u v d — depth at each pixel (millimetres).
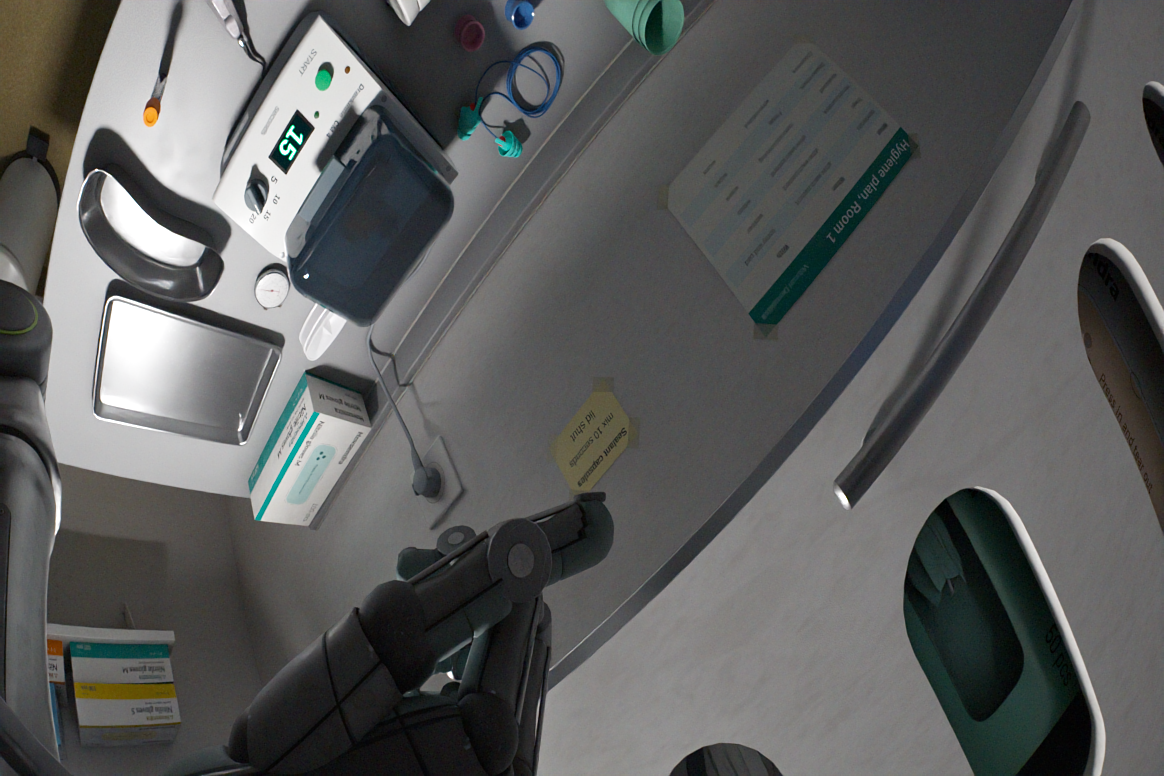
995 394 145
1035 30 353
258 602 937
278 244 423
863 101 483
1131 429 122
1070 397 124
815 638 169
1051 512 123
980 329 128
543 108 630
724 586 191
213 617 880
